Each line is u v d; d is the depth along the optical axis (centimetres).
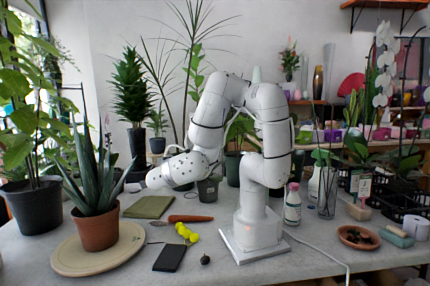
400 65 307.0
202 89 264.8
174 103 280.3
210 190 101.3
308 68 295.0
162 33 262.7
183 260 68.2
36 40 79.9
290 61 289.9
